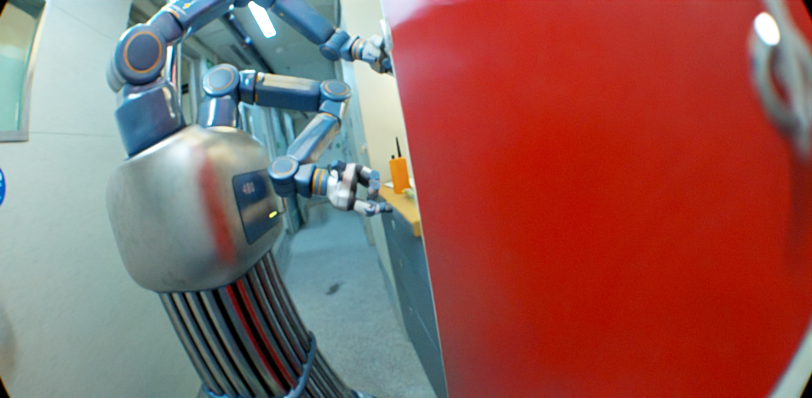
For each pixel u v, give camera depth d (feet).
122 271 1.772
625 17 0.250
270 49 6.667
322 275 7.941
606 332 0.409
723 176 0.171
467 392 1.455
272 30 5.522
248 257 1.441
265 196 1.779
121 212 1.028
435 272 1.651
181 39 1.156
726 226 0.171
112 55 0.710
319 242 11.316
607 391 0.384
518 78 0.555
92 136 1.476
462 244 1.128
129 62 0.777
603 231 0.413
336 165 1.623
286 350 1.705
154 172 1.012
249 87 2.020
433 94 1.073
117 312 1.486
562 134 0.473
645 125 0.287
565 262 0.530
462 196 1.029
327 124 2.118
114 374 1.059
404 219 2.026
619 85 0.313
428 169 1.364
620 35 0.274
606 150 0.376
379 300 6.104
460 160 0.977
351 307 5.952
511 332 0.819
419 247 1.986
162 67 0.997
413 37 1.118
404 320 4.244
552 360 0.597
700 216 0.215
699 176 0.211
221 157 1.294
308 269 8.544
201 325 1.340
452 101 0.922
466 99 0.822
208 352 1.373
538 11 0.419
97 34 1.221
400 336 4.687
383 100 3.808
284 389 1.528
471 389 1.362
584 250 0.468
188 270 1.147
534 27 0.448
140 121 0.934
